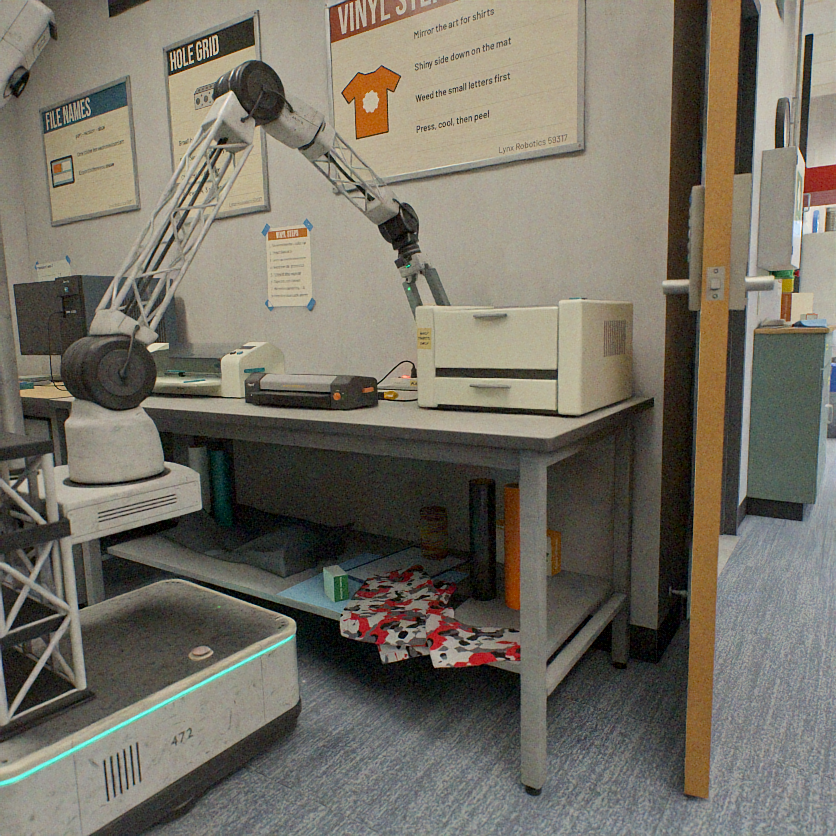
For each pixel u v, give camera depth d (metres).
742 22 2.589
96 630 1.494
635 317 1.740
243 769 1.441
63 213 3.124
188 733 1.279
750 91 2.619
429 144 2.001
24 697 1.183
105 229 2.969
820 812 1.273
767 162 2.929
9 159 3.250
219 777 1.355
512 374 1.461
